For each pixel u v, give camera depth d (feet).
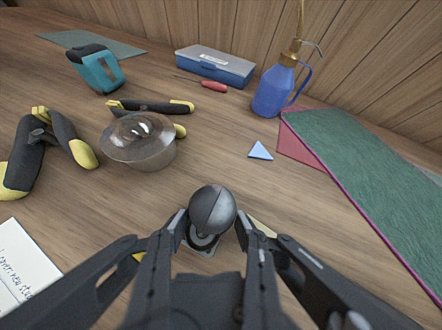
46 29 1.154
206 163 0.580
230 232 0.440
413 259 0.479
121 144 0.380
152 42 1.369
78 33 1.204
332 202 0.580
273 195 0.548
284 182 0.595
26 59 0.814
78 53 0.543
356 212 0.572
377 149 0.891
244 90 1.045
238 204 0.501
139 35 1.449
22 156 0.394
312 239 0.471
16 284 0.283
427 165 0.937
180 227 0.291
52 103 0.627
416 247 0.511
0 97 0.592
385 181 0.710
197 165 0.566
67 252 0.335
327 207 0.560
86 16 1.488
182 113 0.728
